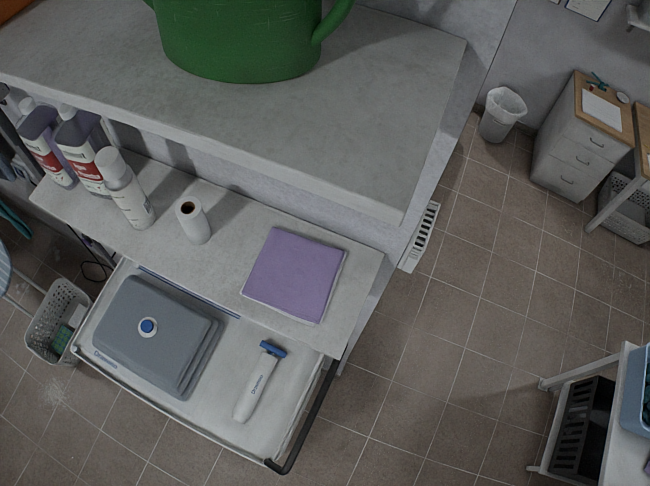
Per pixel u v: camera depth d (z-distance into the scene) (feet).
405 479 6.195
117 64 1.086
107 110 1.029
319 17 0.944
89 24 1.203
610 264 8.101
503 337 7.347
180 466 6.156
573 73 7.500
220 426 3.996
